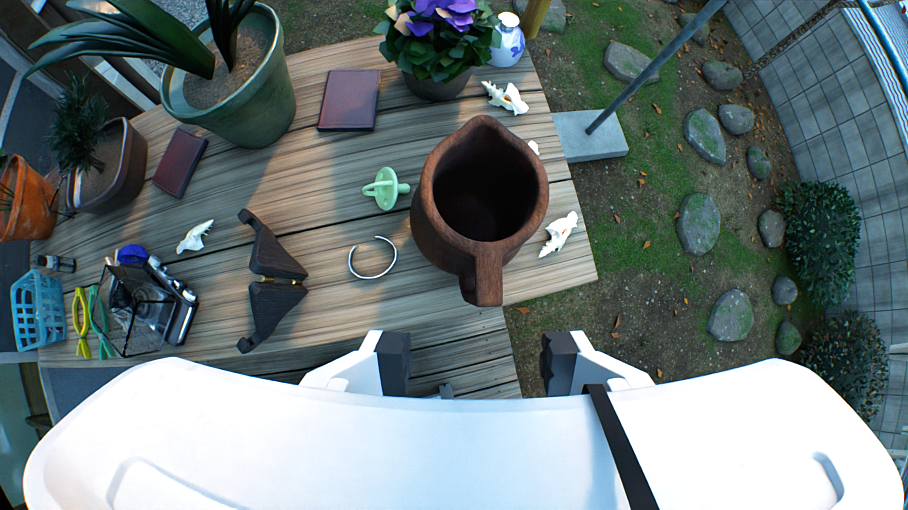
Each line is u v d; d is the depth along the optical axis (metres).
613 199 1.746
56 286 0.307
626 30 2.011
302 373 1.081
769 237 1.825
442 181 0.393
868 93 1.148
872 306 1.381
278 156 0.427
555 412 0.065
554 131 0.488
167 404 0.051
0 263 0.228
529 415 0.064
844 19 1.089
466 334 1.188
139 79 0.860
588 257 0.462
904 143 0.911
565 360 0.104
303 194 0.423
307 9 1.711
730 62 2.182
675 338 1.669
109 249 0.355
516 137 0.281
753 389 0.060
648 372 1.615
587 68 1.881
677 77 2.004
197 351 0.363
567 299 1.620
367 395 0.071
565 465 0.050
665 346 1.652
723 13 2.350
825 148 1.756
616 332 1.627
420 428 0.060
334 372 0.088
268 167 0.422
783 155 2.104
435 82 0.387
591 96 1.844
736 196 1.907
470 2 0.313
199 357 0.362
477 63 0.378
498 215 0.435
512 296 0.439
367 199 0.434
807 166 2.001
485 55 0.371
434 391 1.137
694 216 1.765
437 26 0.325
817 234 1.574
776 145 2.104
